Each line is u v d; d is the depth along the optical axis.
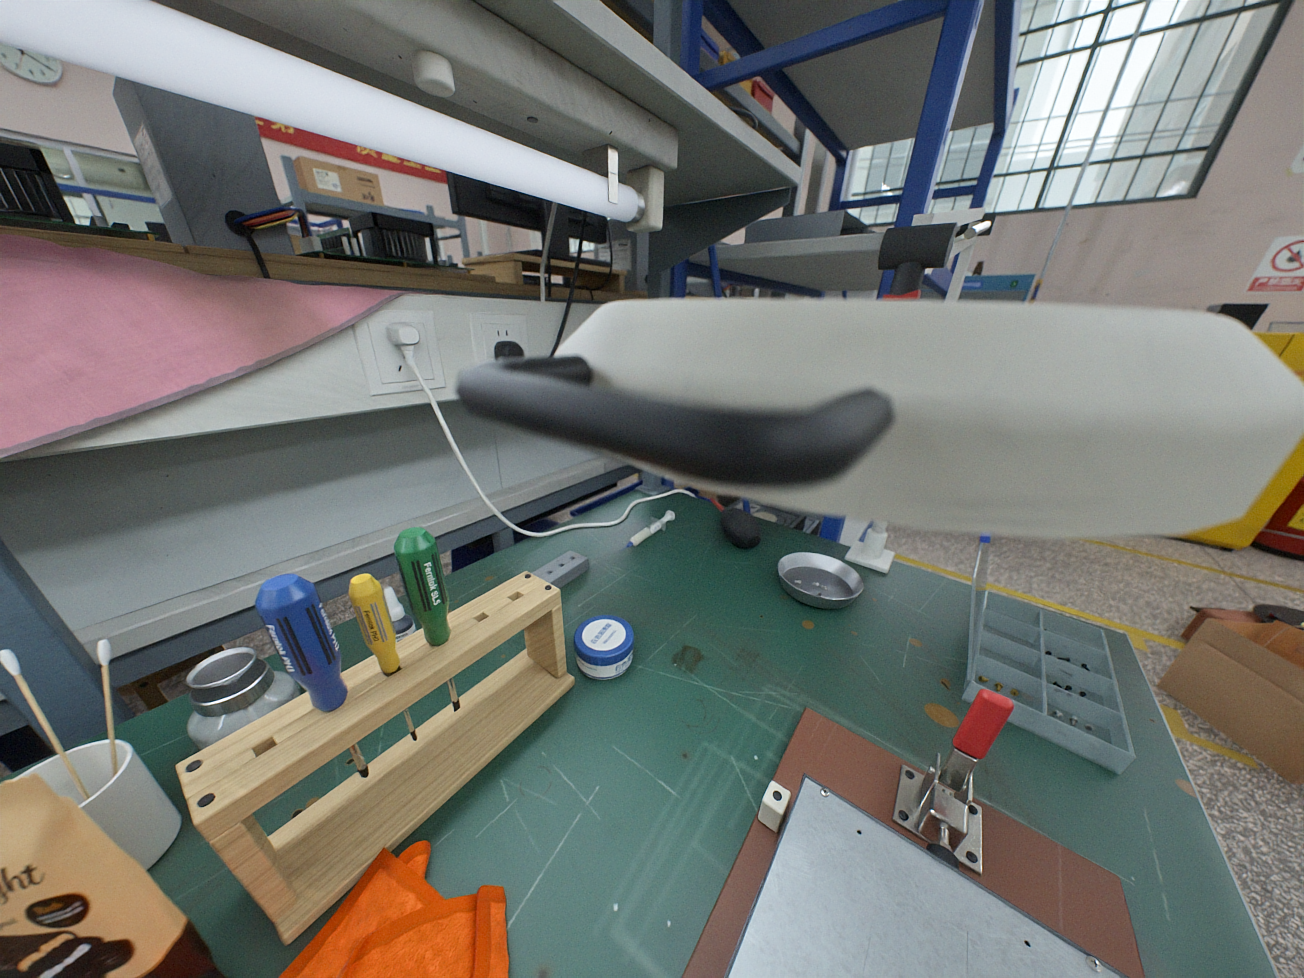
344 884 0.251
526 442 0.781
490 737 0.340
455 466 0.681
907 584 0.573
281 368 0.378
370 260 0.598
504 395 0.066
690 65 0.615
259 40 0.266
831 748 0.335
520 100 0.268
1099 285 2.505
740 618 0.498
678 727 0.364
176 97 0.393
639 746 0.346
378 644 0.255
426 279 0.592
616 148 0.338
